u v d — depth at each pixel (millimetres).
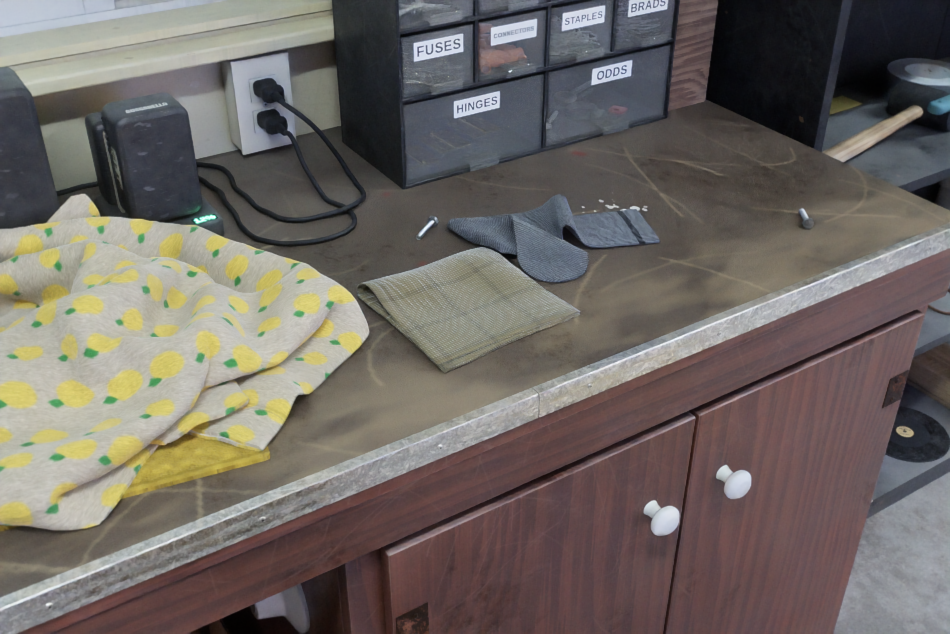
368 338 936
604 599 1089
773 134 1325
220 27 1196
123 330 831
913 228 1114
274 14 1224
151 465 785
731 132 1330
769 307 991
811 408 1138
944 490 2095
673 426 1009
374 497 819
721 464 1090
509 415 856
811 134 1337
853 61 1818
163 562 728
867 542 1973
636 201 1166
